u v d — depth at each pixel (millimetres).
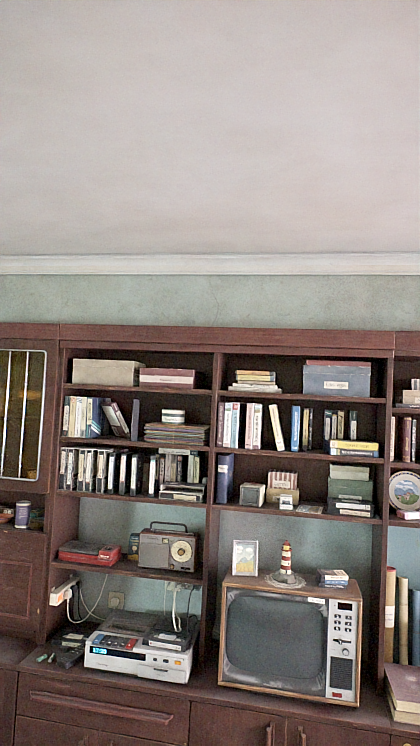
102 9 919
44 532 2254
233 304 2442
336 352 2050
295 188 1634
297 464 2316
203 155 1445
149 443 2192
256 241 2187
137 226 2073
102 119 1284
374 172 1496
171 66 1066
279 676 1899
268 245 2233
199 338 2150
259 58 1028
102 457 2252
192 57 1035
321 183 1587
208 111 1225
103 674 2007
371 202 1713
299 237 2106
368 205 1740
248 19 925
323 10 895
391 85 1092
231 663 1936
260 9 900
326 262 2334
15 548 2255
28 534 2247
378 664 1955
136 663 1988
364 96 1135
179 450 2312
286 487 2227
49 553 2243
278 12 905
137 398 2483
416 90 1104
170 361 2463
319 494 2289
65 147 1440
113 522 2487
